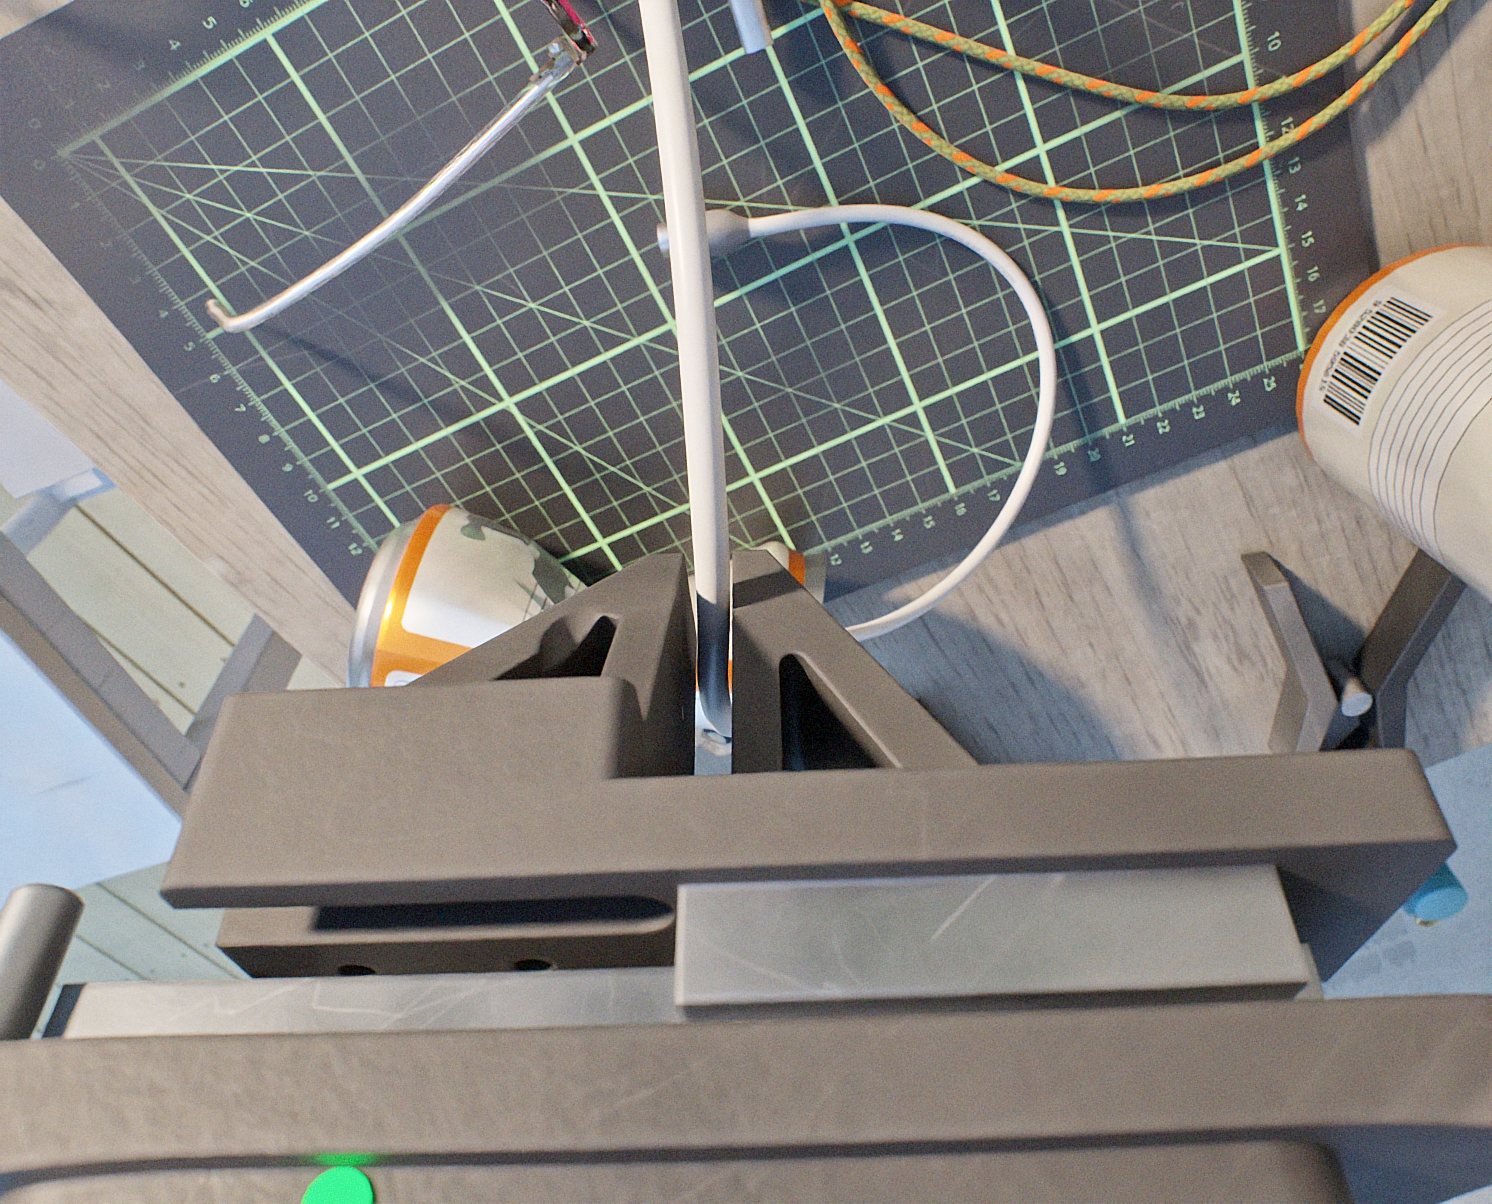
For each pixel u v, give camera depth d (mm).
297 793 77
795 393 295
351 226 266
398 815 75
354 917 82
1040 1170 63
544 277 275
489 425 298
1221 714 373
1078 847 71
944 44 243
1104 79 251
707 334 106
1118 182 265
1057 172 263
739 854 72
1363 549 334
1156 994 69
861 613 343
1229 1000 70
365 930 81
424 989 76
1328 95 254
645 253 272
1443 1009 63
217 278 272
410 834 74
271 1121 63
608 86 249
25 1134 63
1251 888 71
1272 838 71
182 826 76
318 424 297
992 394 297
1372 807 72
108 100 248
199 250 268
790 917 72
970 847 71
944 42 243
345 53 243
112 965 1814
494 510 314
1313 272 279
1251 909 70
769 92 251
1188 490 320
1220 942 69
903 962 69
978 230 271
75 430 298
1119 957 69
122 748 482
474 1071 64
